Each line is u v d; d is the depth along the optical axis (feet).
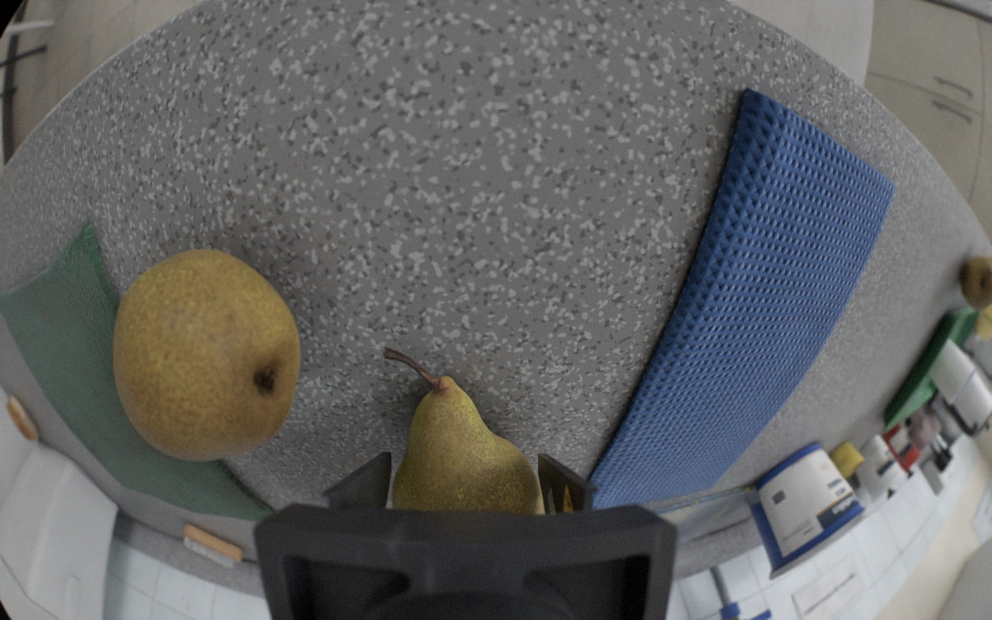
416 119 0.330
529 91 0.325
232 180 0.326
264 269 0.403
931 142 1.365
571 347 0.543
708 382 0.625
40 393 0.451
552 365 0.562
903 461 1.279
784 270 0.484
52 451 0.647
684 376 0.598
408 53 0.286
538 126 0.350
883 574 0.952
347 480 0.330
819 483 0.906
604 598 0.248
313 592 0.218
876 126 0.333
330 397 0.553
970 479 1.065
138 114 0.229
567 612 0.204
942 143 1.214
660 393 0.617
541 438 0.680
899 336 0.748
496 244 0.429
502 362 0.545
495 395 0.588
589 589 0.249
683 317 0.514
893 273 0.554
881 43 1.456
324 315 0.458
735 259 0.453
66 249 0.265
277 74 0.268
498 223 0.413
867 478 1.353
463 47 0.290
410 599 0.194
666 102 0.339
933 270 0.582
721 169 0.392
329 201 0.368
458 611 0.174
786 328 0.571
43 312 0.305
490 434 0.543
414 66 0.295
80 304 0.336
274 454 0.645
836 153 0.354
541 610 0.195
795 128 0.332
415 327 0.488
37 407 0.488
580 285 0.478
